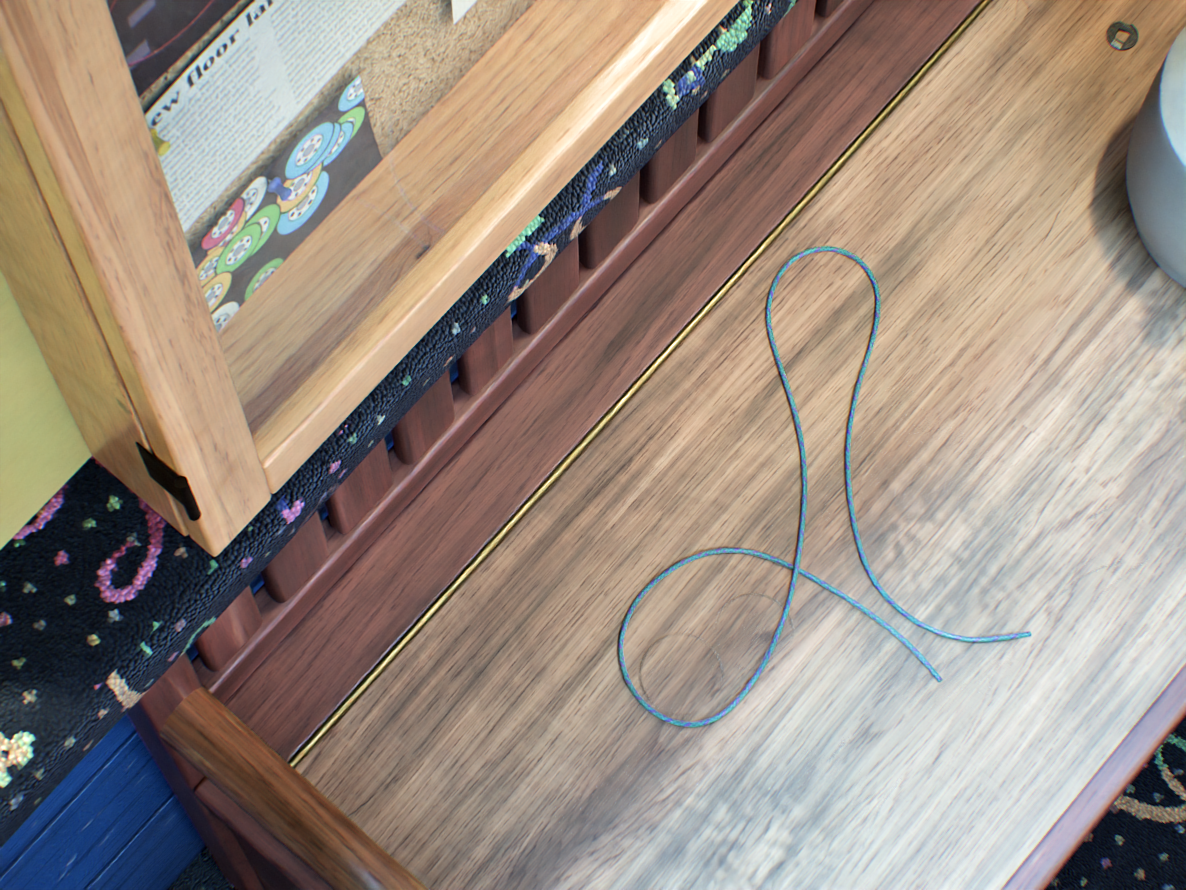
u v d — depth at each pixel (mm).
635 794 2126
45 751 1550
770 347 2241
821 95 2310
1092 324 2247
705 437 2217
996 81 2316
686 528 2193
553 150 1595
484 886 2104
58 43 1046
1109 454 2212
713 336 2244
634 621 2169
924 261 2265
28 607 1564
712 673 2156
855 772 2131
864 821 2119
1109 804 2125
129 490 1585
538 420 2220
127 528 1578
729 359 2238
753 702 2149
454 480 2204
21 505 1557
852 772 2131
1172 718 2144
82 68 1073
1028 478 2206
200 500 1484
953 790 2127
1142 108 2171
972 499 2201
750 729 2142
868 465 2210
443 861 2110
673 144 2084
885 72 2316
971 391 2229
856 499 2201
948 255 2267
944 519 2195
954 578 2180
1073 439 2216
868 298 2255
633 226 2137
